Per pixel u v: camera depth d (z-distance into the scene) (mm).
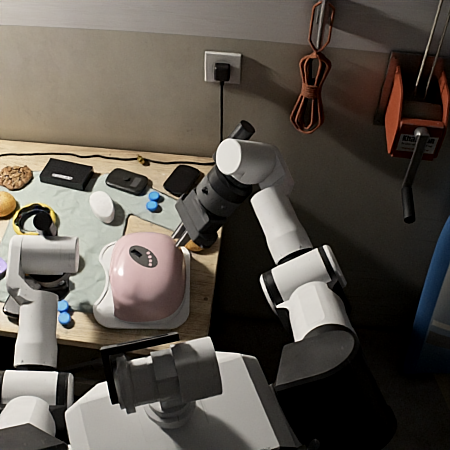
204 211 1217
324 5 1247
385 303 2139
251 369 785
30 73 1520
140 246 1357
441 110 1348
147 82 1506
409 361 2084
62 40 1433
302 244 1074
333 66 1410
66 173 1595
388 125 1430
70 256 1082
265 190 1112
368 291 2093
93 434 717
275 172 1174
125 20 1375
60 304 1362
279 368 799
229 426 724
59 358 1960
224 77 1429
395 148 1380
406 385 2139
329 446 800
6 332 1336
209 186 1184
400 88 1328
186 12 1343
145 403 664
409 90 1428
